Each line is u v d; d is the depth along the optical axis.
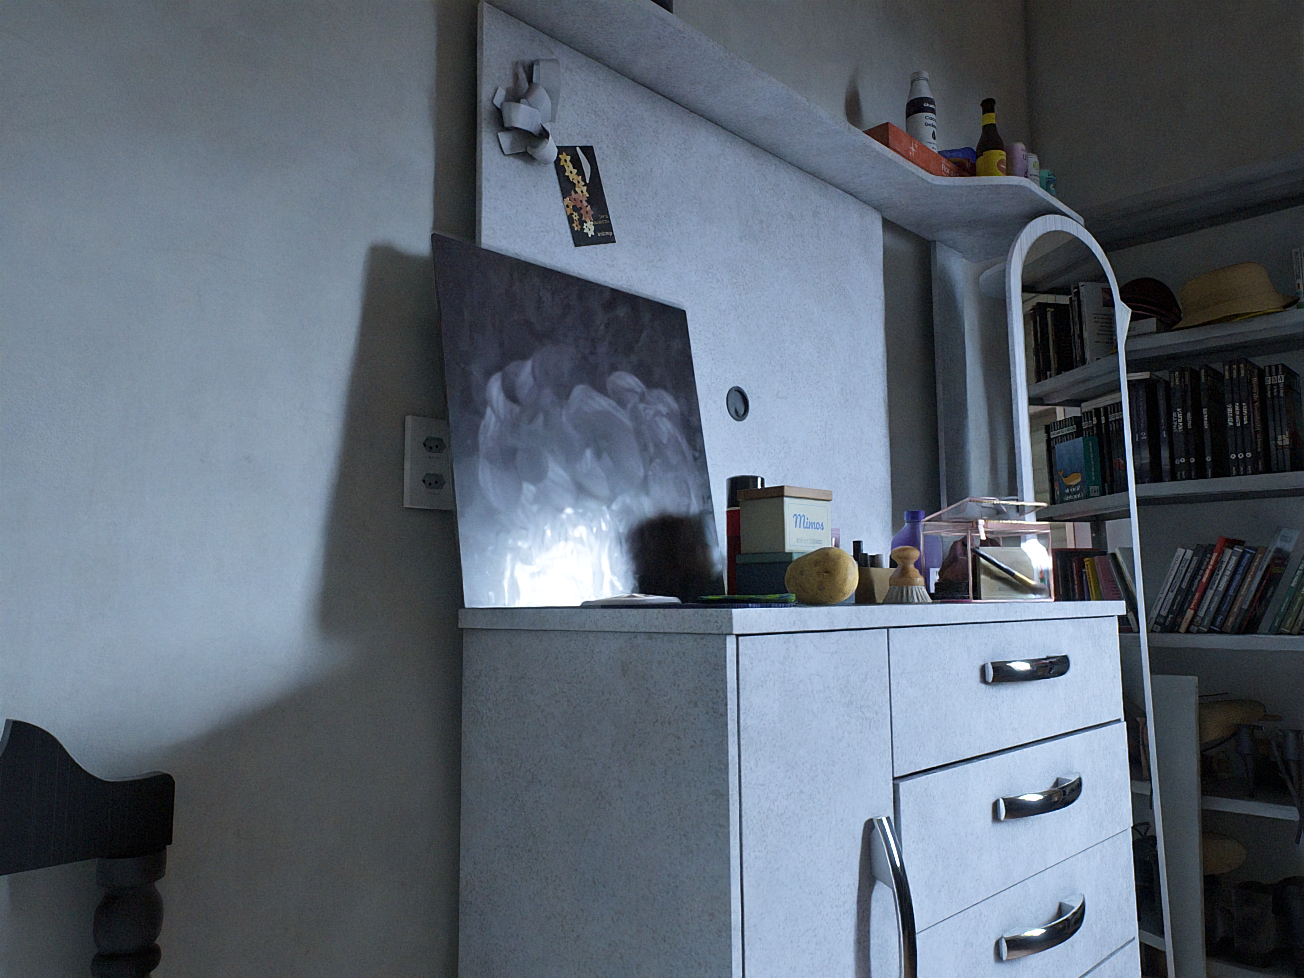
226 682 1.088
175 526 1.062
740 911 0.950
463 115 1.390
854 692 1.121
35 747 0.900
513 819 1.174
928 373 2.326
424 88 1.345
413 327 1.300
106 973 0.921
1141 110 2.692
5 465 0.954
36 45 1.005
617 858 1.050
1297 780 2.064
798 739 1.037
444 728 1.284
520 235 1.379
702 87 1.602
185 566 1.066
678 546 1.456
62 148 1.014
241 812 1.088
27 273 0.981
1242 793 2.185
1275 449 2.223
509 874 1.171
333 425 1.205
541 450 1.305
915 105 2.091
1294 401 2.284
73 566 0.989
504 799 1.188
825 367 1.913
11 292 0.970
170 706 1.044
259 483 1.133
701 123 1.695
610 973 1.045
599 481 1.369
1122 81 2.733
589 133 1.495
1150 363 2.583
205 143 1.121
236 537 1.108
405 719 1.244
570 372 1.380
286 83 1.199
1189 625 2.305
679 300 1.614
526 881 1.149
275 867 1.110
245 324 1.136
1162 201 2.399
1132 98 2.711
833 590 1.197
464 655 1.265
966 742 1.303
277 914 1.108
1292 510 2.380
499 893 1.181
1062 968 1.456
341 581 1.196
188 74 1.114
